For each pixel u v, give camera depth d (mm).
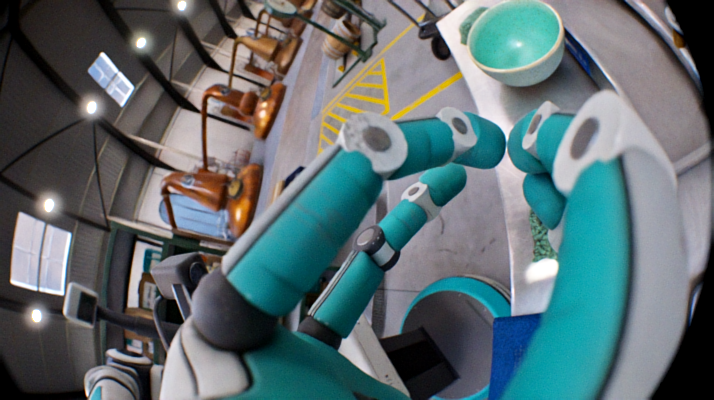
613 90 76
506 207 202
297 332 69
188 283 74
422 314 817
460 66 299
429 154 57
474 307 639
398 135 53
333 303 78
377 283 89
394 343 666
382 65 2187
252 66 12216
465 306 671
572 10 111
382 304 1339
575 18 111
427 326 773
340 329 72
